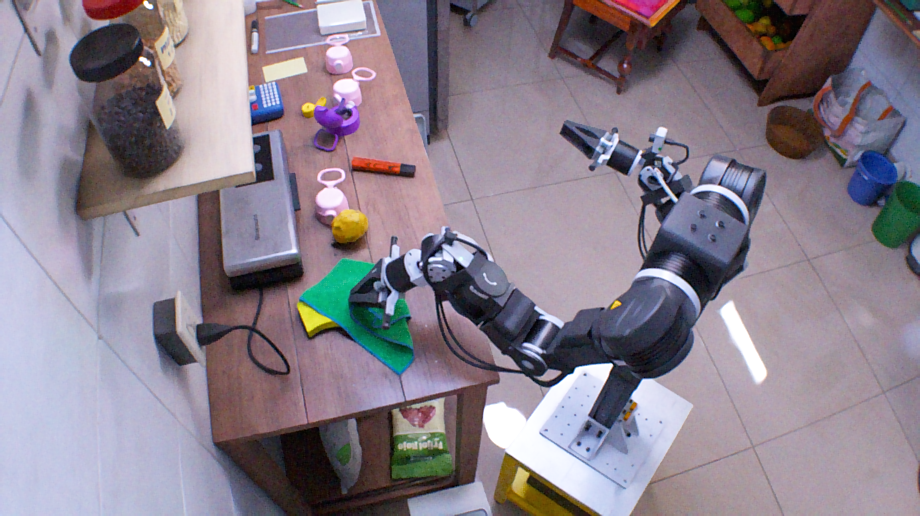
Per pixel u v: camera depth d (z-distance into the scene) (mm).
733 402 2027
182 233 1126
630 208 2483
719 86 2933
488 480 1878
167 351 886
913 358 2117
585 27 3153
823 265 2351
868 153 2482
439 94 2397
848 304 2250
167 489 744
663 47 3088
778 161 2663
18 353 464
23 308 489
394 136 1414
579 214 2459
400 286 1026
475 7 3026
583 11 3236
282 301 1170
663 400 1528
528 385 2057
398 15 2061
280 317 1150
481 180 2544
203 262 1214
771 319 2210
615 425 1371
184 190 675
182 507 779
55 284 567
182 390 920
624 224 2437
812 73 2756
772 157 2675
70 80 681
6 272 470
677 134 2729
